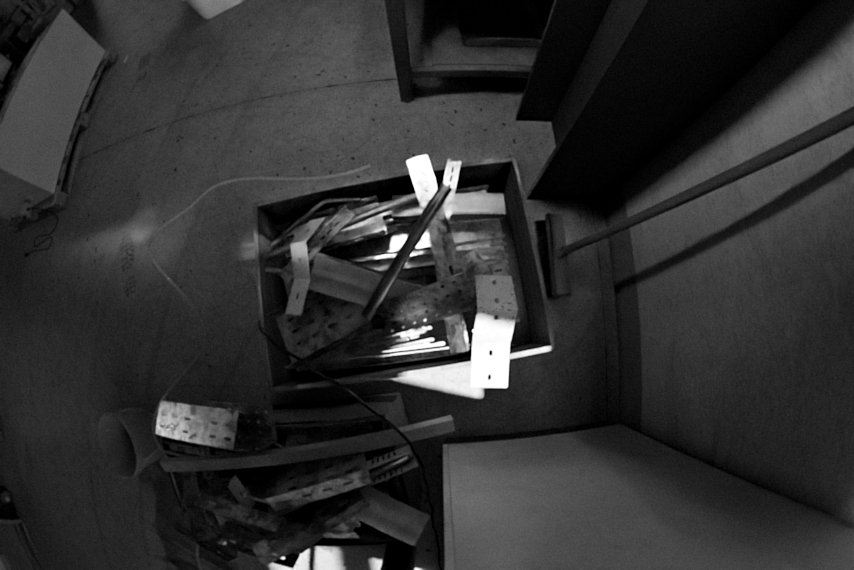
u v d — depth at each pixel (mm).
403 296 824
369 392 1110
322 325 856
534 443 962
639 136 750
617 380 1120
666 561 312
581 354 1134
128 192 1217
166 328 1128
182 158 1239
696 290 713
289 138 1246
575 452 840
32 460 945
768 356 467
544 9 1161
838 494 213
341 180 1219
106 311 1130
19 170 788
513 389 1116
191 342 1122
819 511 227
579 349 1137
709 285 663
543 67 945
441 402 1108
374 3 1369
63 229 1191
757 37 335
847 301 282
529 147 1245
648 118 666
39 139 901
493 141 1247
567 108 1080
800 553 177
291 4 1381
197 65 1326
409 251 788
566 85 1029
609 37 705
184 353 1115
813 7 201
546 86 1042
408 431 758
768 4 255
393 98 1274
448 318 825
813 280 360
